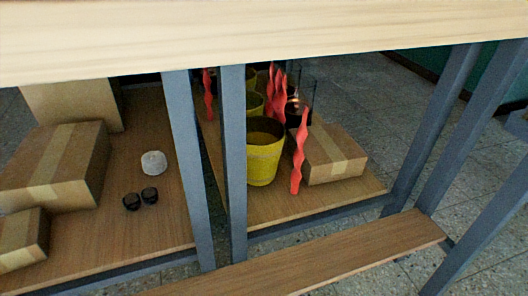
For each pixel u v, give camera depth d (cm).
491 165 139.5
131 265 66.8
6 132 144.0
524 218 113.7
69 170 72.5
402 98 192.2
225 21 13.9
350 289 88.4
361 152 88.4
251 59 15.5
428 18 18.0
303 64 231.6
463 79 64.1
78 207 75.0
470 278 92.7
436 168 73.2
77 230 71.3
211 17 13.6
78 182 70.4
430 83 213.7
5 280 60.8
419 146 76.3
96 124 89.1
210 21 13.7
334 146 90.3
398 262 96.4
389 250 70.6
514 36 21.9
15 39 11.5
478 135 64.3
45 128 86.3
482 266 96.3
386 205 93.8
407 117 172.7
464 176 132.3
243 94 46.9
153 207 78.1
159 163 86.5
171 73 40.8
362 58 249.0
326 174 86.2
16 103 166.4
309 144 90.6
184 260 69.7
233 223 66.2
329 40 16.5
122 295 84.1
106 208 77.1
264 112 120.1
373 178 91.0
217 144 101.5
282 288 62.1
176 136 47.2
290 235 103.3
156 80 142.2
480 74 173.7
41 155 76.6
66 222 73.0
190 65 14.6
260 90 135.7
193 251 70.4
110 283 65.2
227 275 63.9
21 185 67.8
